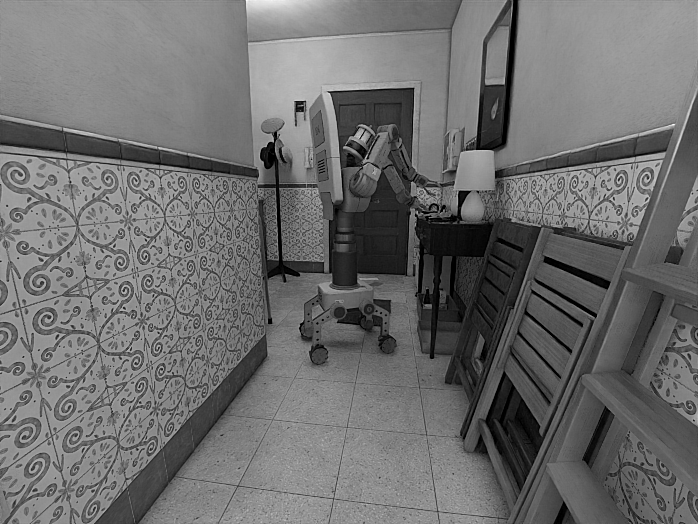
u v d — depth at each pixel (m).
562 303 0.819
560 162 1.076
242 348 1.596
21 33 0.595
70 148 0.690
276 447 1.224
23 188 0.607
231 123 1.435
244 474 1.101
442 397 1.532
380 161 1.654
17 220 0.598
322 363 1.849
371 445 1.235
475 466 1.132
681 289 0.430
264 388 1.605
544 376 0.836
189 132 1.136
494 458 0.978
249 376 1.686
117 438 0.846
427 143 3.533
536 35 1.308
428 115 3.471
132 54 0.868
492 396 1.130
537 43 1.299
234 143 1.470
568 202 1.036
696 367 0.578
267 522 0.934
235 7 1.426
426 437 1.275
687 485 0.373
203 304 1.244
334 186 1.664
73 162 0.706
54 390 0.677
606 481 0.805
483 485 1.055
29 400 0.626
